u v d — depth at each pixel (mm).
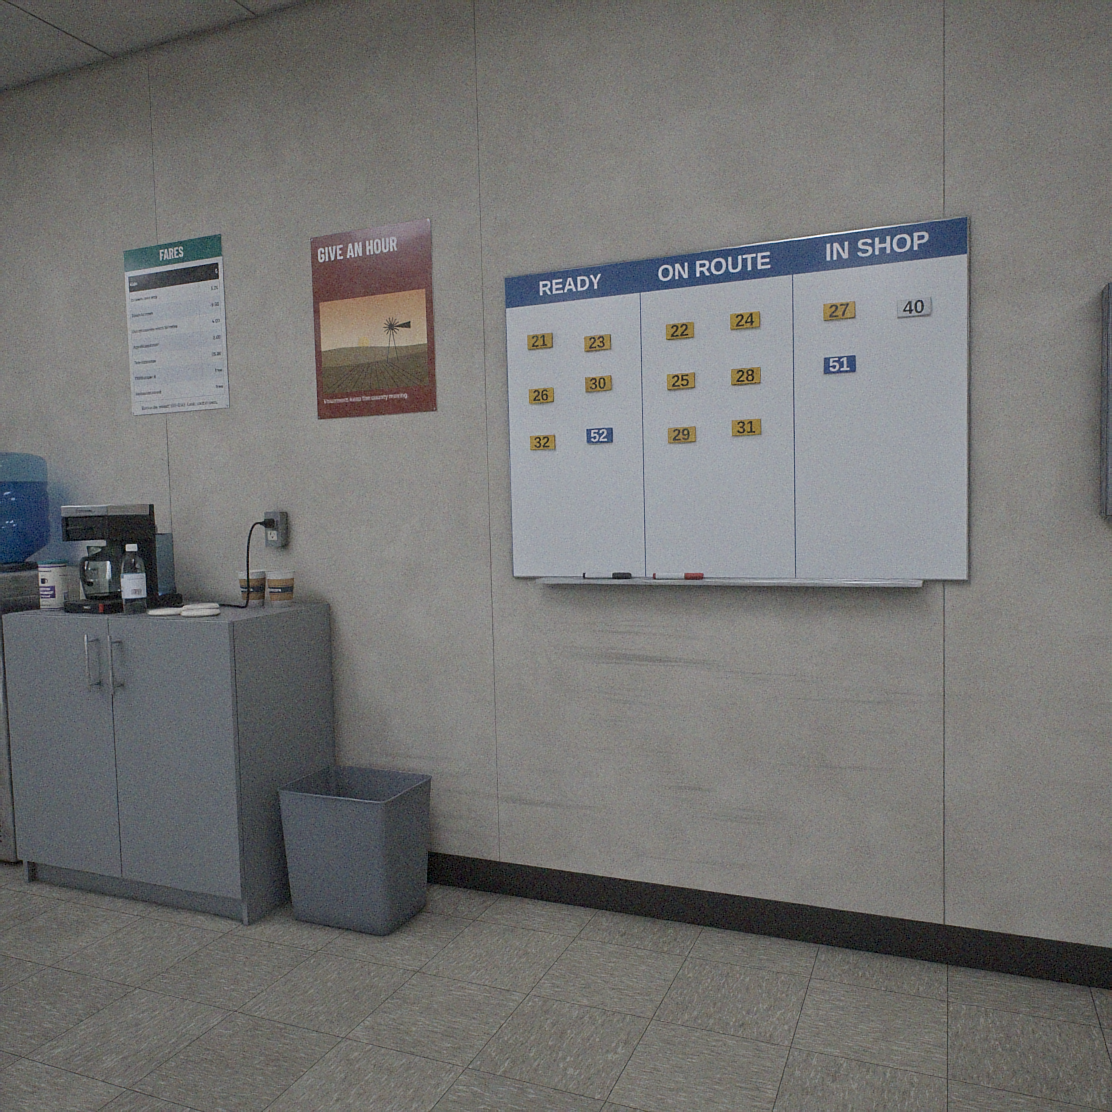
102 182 3184
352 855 2506
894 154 2204
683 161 2401
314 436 2910
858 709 2321
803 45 2267
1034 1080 1820
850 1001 2121
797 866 2407
